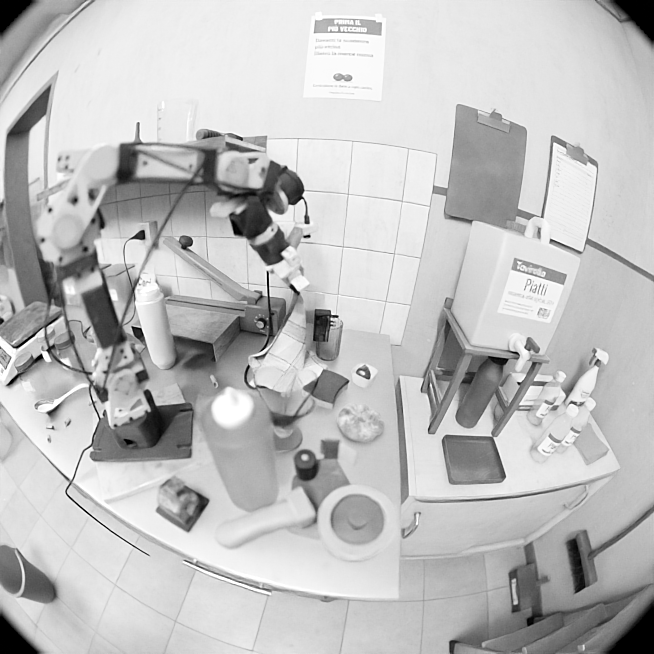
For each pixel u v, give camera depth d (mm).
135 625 371
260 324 720
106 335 272
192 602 582
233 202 362
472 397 647
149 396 388
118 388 301
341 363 676
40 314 544
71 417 388
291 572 251
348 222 700
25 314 530
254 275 821
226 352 675
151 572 642
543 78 350
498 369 585
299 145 615
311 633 548
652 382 388
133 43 416
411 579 763
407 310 795
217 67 504
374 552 241
